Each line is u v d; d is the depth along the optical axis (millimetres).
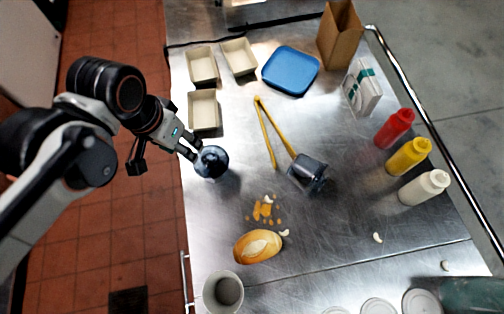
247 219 778
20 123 289
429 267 707
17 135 281
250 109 935
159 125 438
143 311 1501
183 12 1156
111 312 1503
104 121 324
